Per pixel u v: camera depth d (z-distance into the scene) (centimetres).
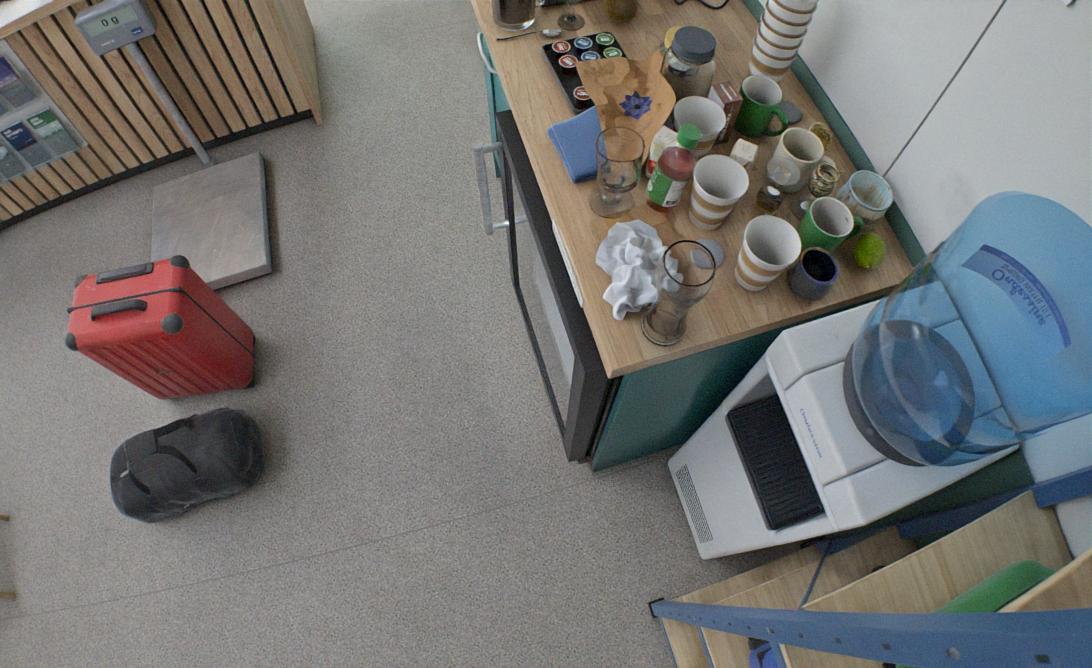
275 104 211.5
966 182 84.5
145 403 181.5
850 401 84.3
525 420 183.7
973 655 34.7
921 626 42.1
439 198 213.7
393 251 205.1
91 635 151.1
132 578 159.4
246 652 153.8
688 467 156.7
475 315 196.6
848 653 53.8
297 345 191.1
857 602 74.1
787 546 170.2
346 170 218.2
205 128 205.9
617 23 124.4
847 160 111.6
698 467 148.2
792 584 115.9
